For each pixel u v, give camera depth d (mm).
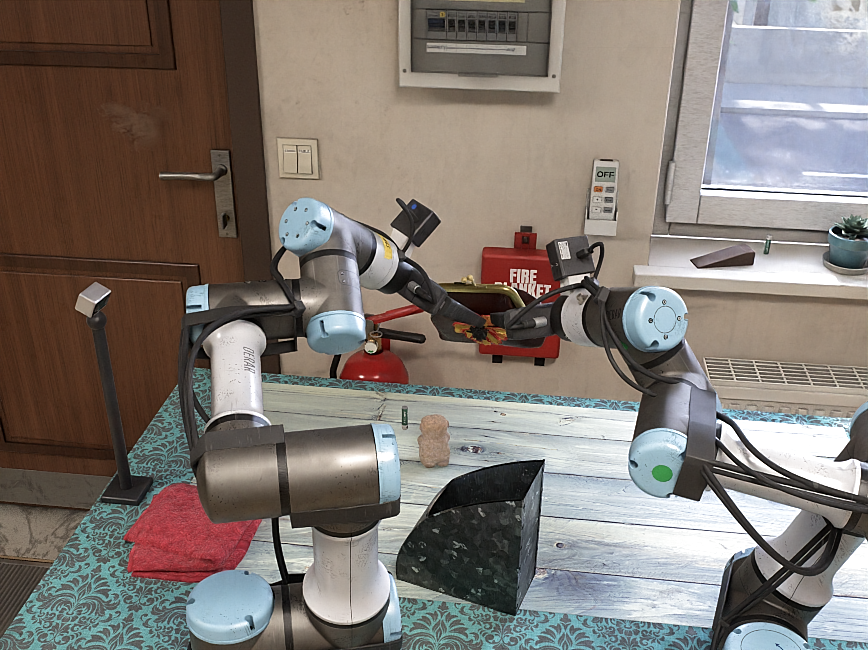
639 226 1891
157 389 2447
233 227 2202
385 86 1816
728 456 822
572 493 1476
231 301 966
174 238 2241
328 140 1880
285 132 1883
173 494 1414
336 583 928
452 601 1271
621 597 1280
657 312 898
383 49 1784
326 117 1859
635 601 1274
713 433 846
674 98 1917
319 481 827
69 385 2473
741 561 1059
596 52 1742
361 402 1699
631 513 1435
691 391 905
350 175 1910
